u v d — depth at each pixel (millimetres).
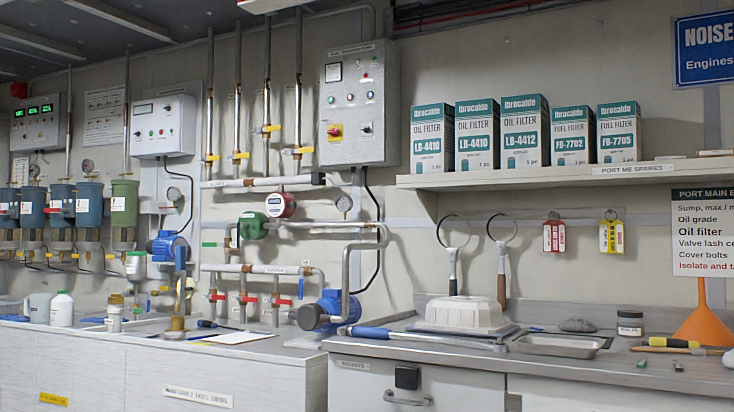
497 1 2005
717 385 1111
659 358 1332
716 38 1674
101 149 3022
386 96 2069
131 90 2929
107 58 3010
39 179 3275
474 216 2004
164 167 2687
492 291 1964
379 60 2076
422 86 2132
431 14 2126
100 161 3021
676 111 1719
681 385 1141
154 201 2677
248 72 2552
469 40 2051
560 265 1860
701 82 1687
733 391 1098
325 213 2314
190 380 1787
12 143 3285
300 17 2305
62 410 2088
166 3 2305
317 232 2328
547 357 1337
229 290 2541
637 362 1287
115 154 2965
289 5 1218
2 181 3379
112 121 2980
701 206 1671
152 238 2781
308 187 2361
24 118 3239
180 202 2700
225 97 2611
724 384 1106
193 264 2639
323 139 2178
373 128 2074
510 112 1808
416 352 1422
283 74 2455
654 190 1737
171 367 1830
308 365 1593
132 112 2749
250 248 2495
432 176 1857
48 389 2135
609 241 1763
